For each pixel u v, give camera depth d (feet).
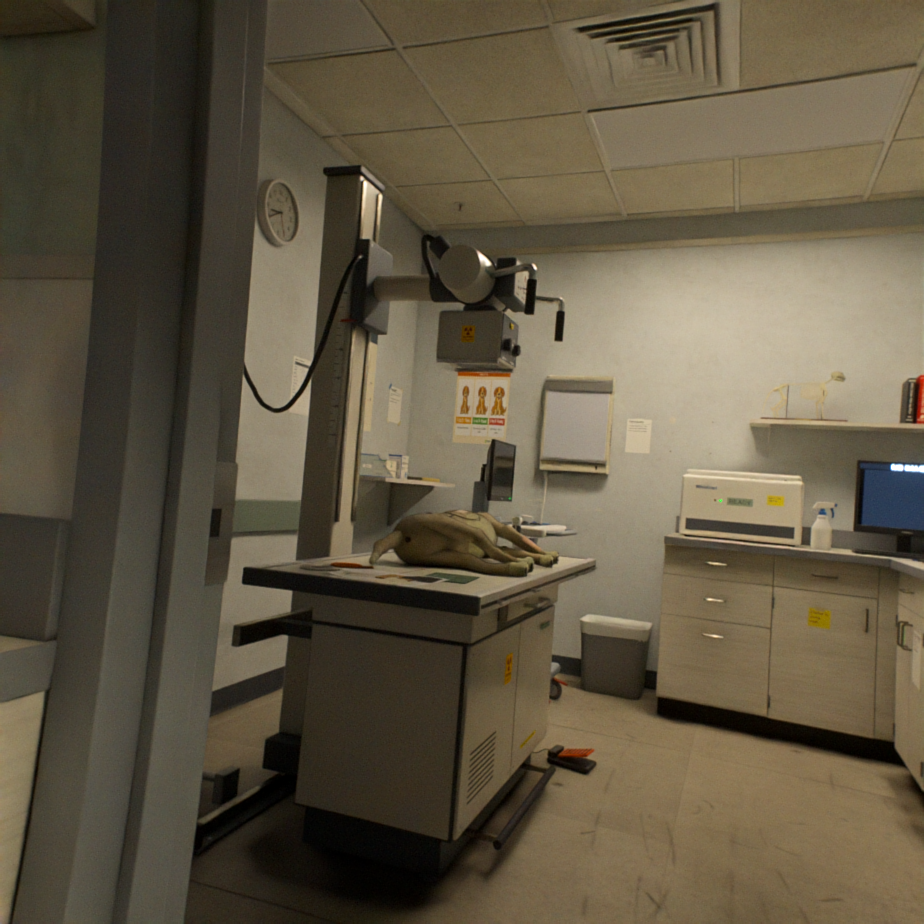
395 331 15.776
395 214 15.472
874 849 8.619
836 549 13.154
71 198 2.289
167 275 2.229
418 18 9.407
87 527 2.151
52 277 2.281
